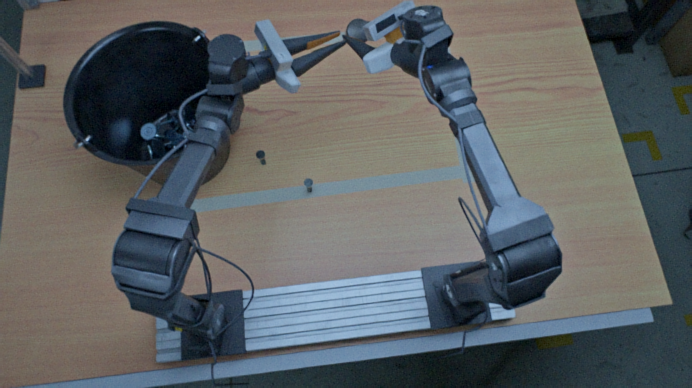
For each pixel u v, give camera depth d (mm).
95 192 1203
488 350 1832
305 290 1095
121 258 673
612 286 1146
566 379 1803
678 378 1808
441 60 786
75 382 1069
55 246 1160
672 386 1799
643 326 1865
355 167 1232
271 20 1367
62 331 1099
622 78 2207
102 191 1204
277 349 1093
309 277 1144
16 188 1204
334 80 1309
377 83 1308
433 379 1798
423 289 1098
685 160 2084
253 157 1237
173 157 948
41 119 1264
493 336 1110
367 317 1078
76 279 1136
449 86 744
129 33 1045
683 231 1985
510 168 1236
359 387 1786
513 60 1336
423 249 1168
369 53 876
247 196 1204
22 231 1170
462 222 1190
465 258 1163
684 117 2149
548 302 1132
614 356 1830
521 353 1830
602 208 1206
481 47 1348
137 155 1205
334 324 1072
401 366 1810
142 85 1160
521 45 1351
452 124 738
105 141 1064
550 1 1399
